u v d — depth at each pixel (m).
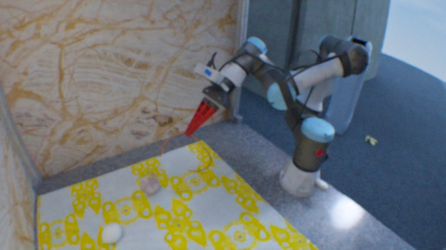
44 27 0.344
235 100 0.831
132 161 0.625
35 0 0.294
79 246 0.344
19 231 0.263
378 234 0.385
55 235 0.346
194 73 0.692
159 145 0.708
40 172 0.482
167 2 0.517
